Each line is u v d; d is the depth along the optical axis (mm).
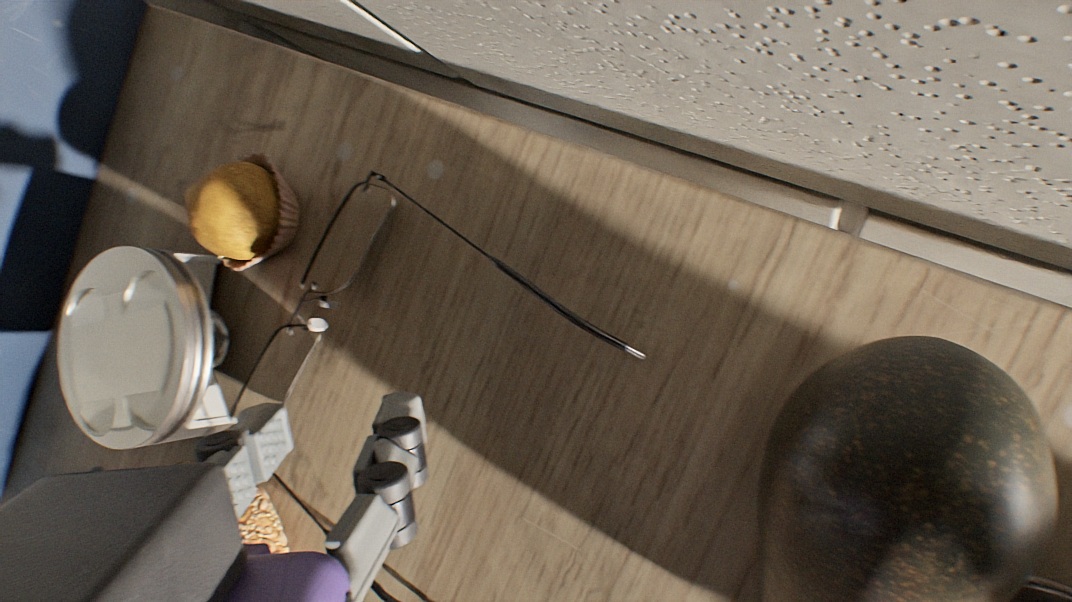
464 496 253
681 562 215
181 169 335
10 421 379
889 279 193
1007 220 191
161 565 83
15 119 321
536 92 283
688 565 214
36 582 76
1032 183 152
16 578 77
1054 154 130
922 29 102
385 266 275
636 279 226
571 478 234
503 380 248
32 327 368
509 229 249
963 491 124
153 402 273
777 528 155
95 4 331
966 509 124
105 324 288
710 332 215
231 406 311
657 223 224
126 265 284
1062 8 83
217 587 96
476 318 254
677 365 219
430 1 202
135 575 78
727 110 192
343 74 290
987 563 125
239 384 310
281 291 300
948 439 127
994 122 126
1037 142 128
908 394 135
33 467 381
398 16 241
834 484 138
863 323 195
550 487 237
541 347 241
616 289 229
